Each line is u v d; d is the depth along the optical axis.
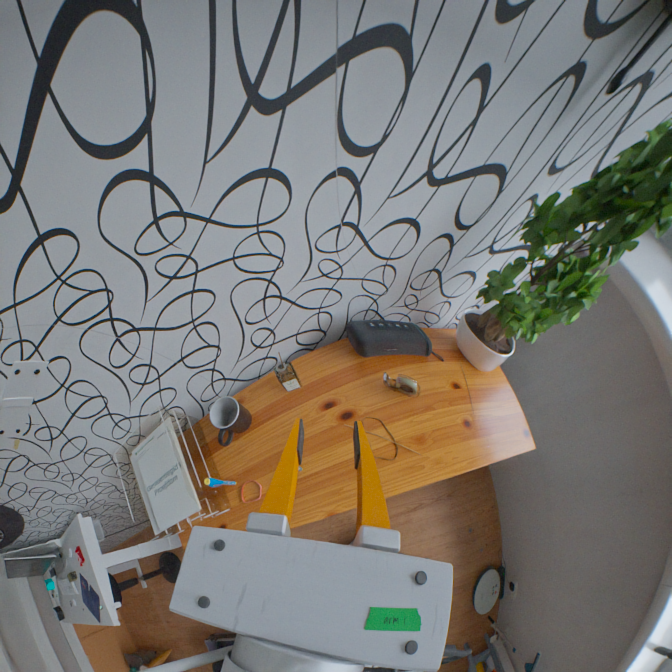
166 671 0.107
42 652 1.779
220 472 0.668
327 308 0.252
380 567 0.078
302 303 0.249
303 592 0.090
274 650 0.080
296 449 0.131
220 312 0.279
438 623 0.059
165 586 2.477
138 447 0.668
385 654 0.067
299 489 0.545
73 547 1.138
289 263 0.112
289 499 0.123
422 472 0.351
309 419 0.479
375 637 0.071
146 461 0.646
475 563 0.750
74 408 0.417
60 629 2.569
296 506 0.560
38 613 1.827
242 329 0.341
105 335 0.253
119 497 1.191
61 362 0.262
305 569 0.092
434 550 0.963
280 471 0.129
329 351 0.383
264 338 0.380
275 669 0.077
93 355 0.290
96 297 0.145
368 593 0.078
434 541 0.954
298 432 0.134
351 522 1.270
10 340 0.112
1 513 0.613
